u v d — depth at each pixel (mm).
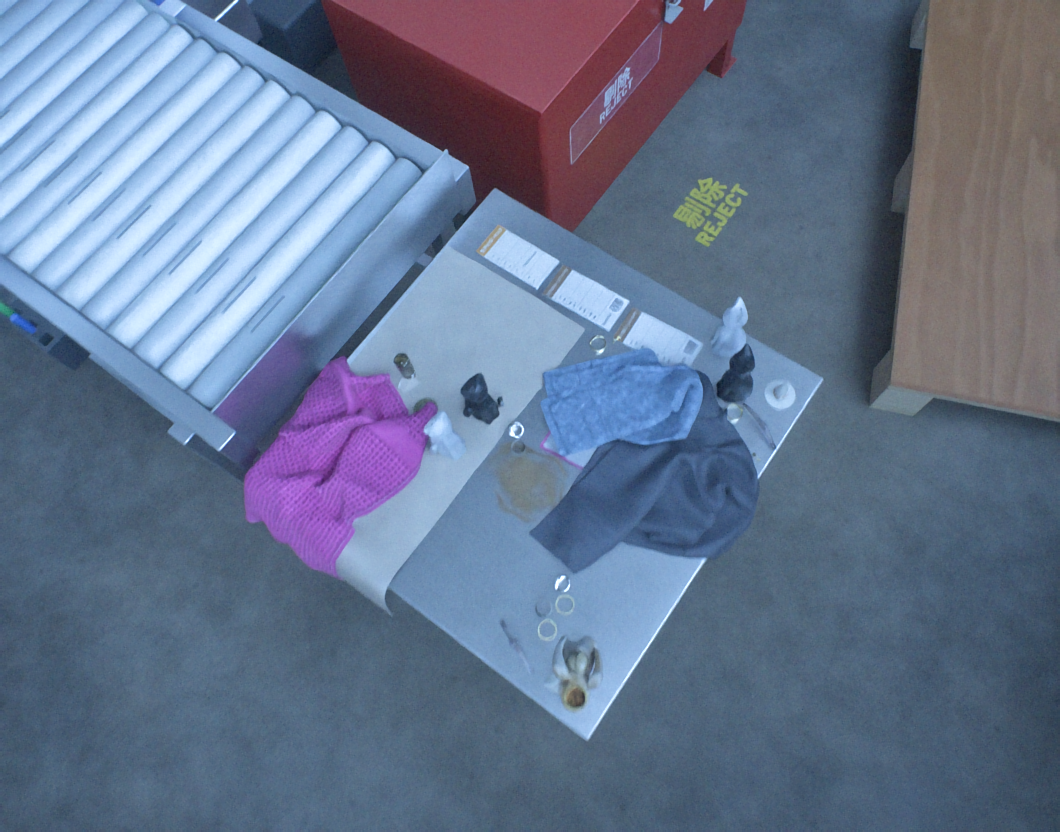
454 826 1606
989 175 1901
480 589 1076
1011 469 1788
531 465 1132
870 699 1640
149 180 1337
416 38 1480
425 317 1227
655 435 1118
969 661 1653
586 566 1070
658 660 1693
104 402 1991
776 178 2098
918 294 1803
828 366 1903
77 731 1717
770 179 2098
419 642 1737
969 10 2080
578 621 1053
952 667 1651
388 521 1116
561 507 1104
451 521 1112
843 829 1561
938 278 1814
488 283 1241
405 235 1237
